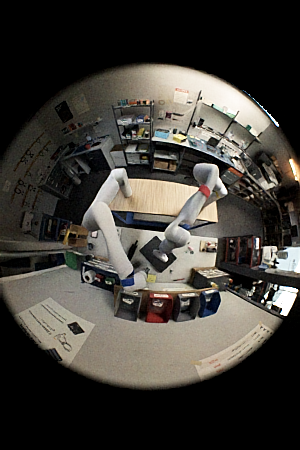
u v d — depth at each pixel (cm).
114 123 89.2
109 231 26.9
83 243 67.4
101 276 42.8
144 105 46.4
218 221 169.5
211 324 18.2
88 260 56.7
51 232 115.2
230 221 170.3
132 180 84.2
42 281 21.9
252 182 104.9
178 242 30.9
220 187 38.8
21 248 35.1
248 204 182.0
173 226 30.6
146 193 81.9
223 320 17.6
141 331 19.3
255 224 171.6
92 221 24.6
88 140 107.0
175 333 18.0
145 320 24.8
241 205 179.5
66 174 126.3
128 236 75.1
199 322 21.8
